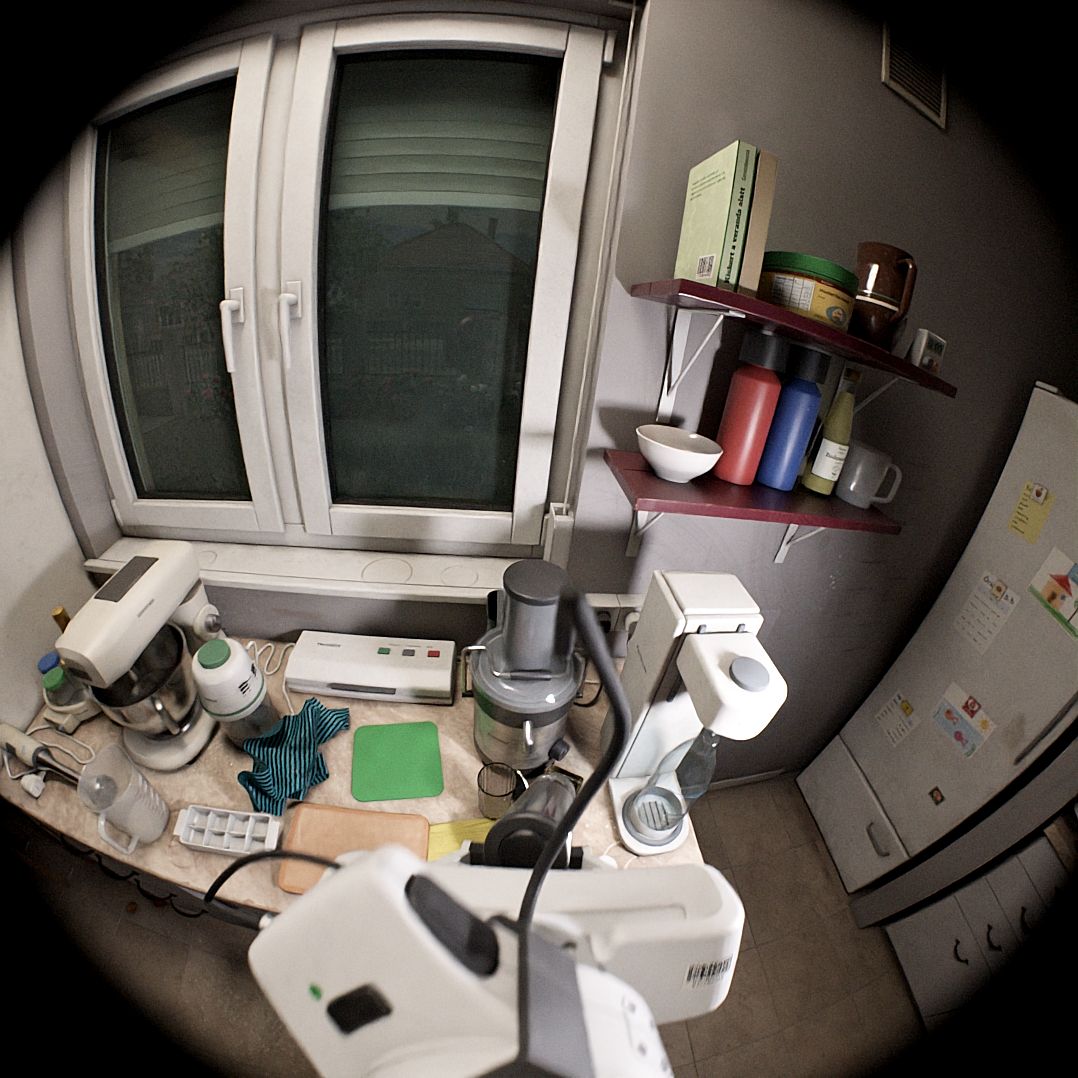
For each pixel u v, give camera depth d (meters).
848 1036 0.597
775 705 0.394
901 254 0.417
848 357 0.593
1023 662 0.654
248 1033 0.530
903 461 0.785
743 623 0.496
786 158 0.452
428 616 0.882
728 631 0.502
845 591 0.991
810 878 1.170
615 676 0.095
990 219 0.453
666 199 0.500
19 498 0.467
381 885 0.074
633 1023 0.066
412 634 0.906
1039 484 0.633
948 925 0.633
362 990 0.059
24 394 0.439
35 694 0.486
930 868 0.775
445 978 0.061
